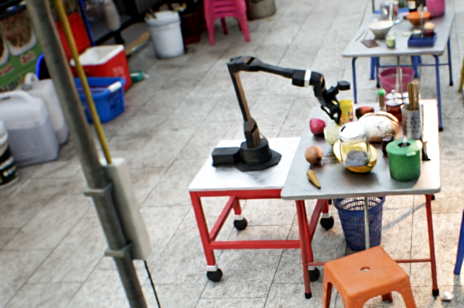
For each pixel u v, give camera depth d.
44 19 1.194
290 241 2.836
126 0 6.187
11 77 4.630
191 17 6.431
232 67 2.638
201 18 6.870
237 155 2.875
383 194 2.477
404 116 2.794
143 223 1.484
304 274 2.768
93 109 1.321
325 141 2.906
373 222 3.038
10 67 4.620
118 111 4.989
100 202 1.386
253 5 7.039
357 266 2.459
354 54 3.959
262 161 2.843
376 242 3.087
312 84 2.647
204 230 2.847
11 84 4.629
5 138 4.038
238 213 3.307
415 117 2.777
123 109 5.045
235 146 2.922
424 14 4.345
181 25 6.427
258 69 2.646
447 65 4.719
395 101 2.983
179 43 6.184
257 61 2.664
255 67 2.635
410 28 4.289
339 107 2.677
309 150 2.678
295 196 2.518
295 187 2.564
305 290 2.807
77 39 5.311
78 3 5.413
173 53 6.174
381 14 4.587
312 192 2.515
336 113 2.955
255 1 7.055
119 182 1.398
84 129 1.308
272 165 2.834
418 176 2.529
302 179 2.616
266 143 2.844
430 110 3.081
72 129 1.302
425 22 4.294
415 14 4.363
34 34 4.872
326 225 3.279
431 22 4.359
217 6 6.298
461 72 4.597
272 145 3.025
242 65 2.623
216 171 2.852
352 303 2.329
